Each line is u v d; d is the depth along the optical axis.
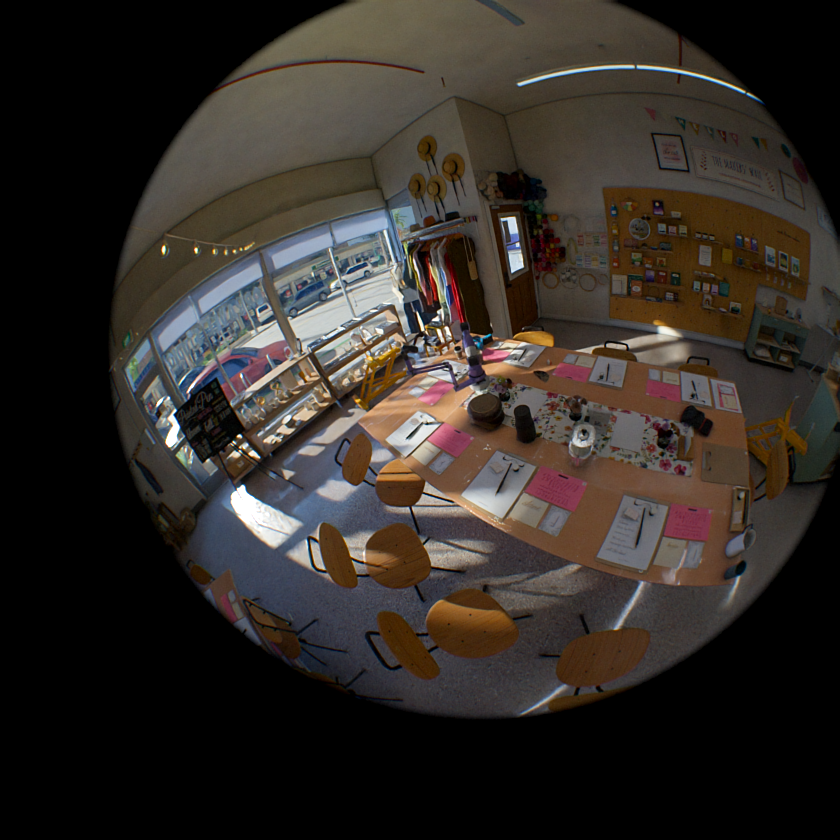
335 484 1.819
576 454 0.903
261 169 1.398
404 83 1.162
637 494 0.726
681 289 2.269
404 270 3.096
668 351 2.551
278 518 1.344
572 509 0.775
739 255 1.530
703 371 1.198
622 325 3.318
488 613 0.553
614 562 0.509
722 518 0.404
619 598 0.634
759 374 1.521
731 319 1.983
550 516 0.777
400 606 0.809
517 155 2.787
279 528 1.237
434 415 1.470
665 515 0.582
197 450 0.815
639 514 0.643
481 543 1.263
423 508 1.576
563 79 1.279
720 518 0.411
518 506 0.853
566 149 2.345
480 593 0.658
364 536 1.335
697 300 2.284
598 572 0.868
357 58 0.518
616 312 3.235
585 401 1.145
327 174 2.463
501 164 2.626
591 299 3.452
